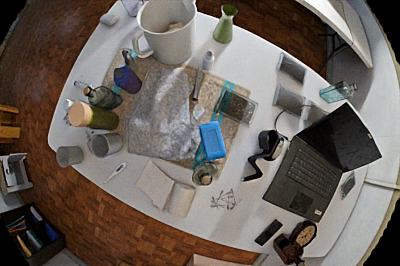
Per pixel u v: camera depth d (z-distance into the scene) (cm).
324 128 40.1
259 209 51.4
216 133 34.6
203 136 34.5
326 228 50.7
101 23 54.2
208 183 34.1
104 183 51.2
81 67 53.5
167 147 48.1
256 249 50.8
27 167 124.4
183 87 49.0
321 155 49.9
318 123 40.2
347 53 91.5
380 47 38.4
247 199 51.6
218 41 52.7
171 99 48.4
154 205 50.6
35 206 121.1
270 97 52.8
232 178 51.9
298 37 128.5
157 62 52.9
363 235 33.0
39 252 61.7
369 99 62.9
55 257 90.7
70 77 53.4
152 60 52.9
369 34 49.8
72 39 129.5
